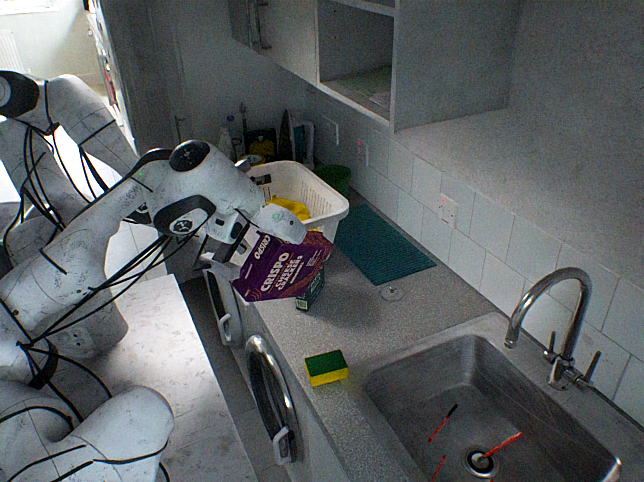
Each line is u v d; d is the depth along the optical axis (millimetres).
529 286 1321
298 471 1797
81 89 1188
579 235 1148
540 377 1238
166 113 2605
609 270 1097
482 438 1299
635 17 918
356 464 1060
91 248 929
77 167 4619
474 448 1274
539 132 1176
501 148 1298
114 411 725
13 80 1141
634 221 1019
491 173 1355
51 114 1204
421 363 1343
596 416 1141
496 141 1308
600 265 1113
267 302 1511
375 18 1399
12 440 711
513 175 1284
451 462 1245
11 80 1139
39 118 1230
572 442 1157
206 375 1293
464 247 1530
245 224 970
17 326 887
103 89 6728
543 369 1259
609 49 976
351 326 1412
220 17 2010
